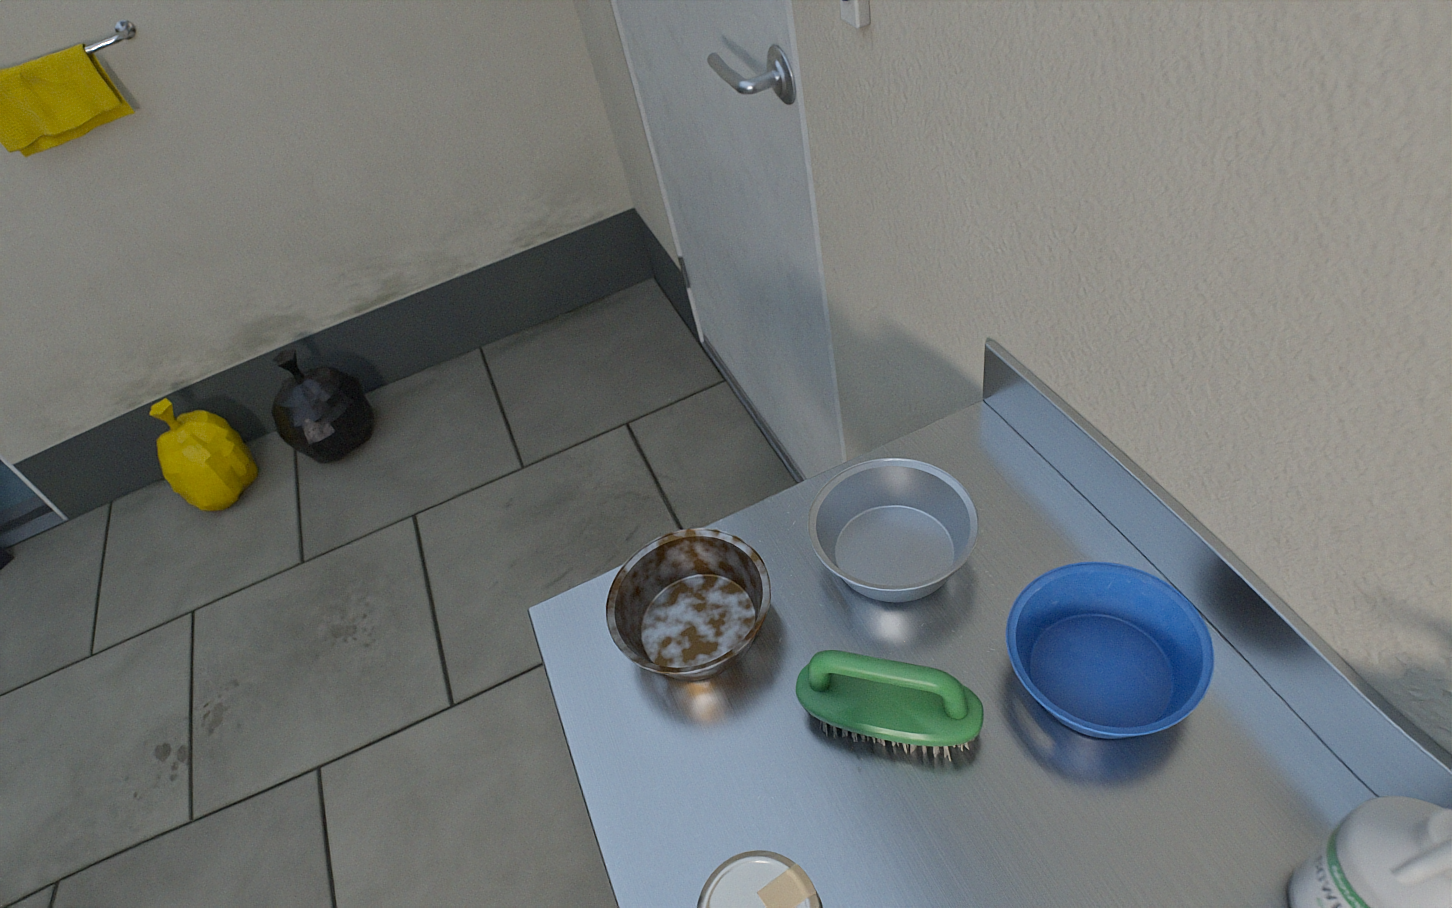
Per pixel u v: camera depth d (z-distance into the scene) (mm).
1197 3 487
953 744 661
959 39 732
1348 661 584
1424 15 380
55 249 2050
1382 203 429
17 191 1939
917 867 631
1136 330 673
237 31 1930
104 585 2277
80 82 1801
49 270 2073
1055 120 660
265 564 2211
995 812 646
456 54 2153
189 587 2207
